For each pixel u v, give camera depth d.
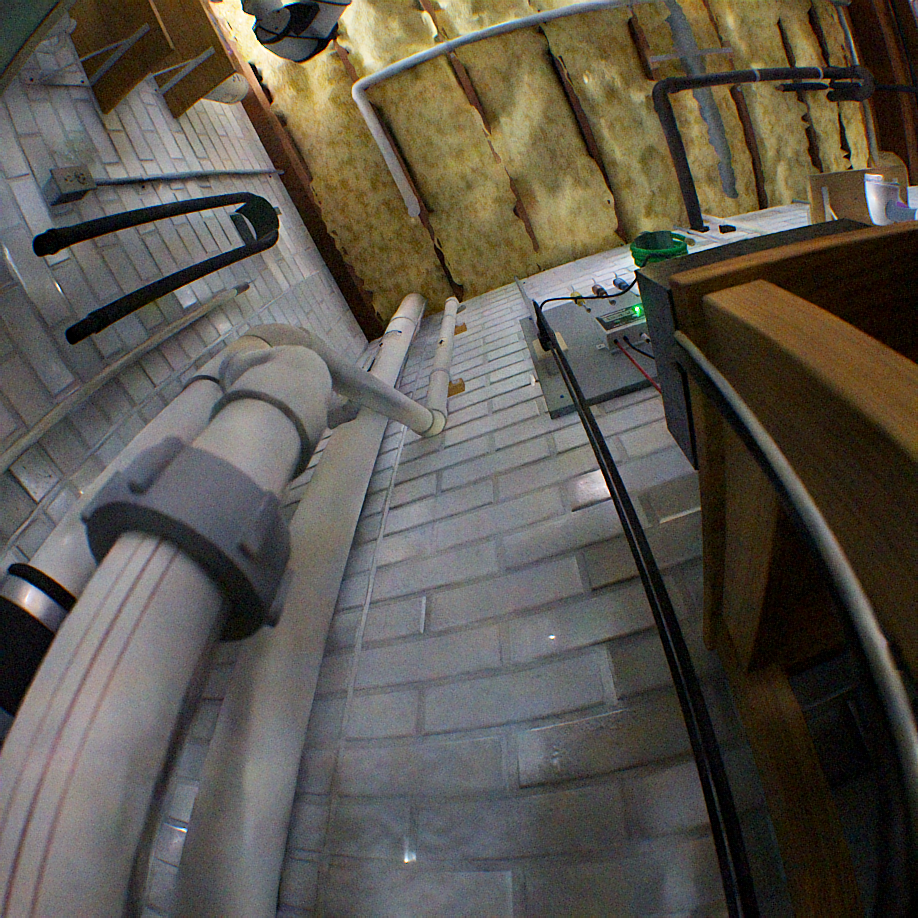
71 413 0.537
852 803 0.214
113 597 0.081
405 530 0.779
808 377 0.115
